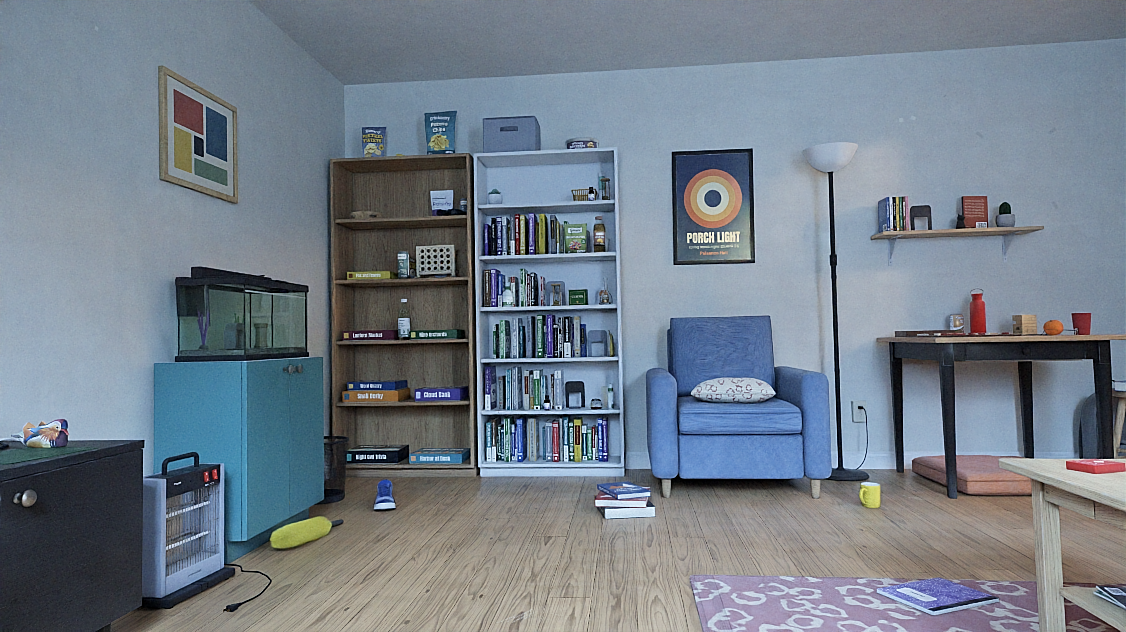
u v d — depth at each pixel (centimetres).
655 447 338.2
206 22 300.8
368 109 443.7
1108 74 401.8
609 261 422.7
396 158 407.7
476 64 415.8
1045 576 175.0
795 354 413.2
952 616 194.0
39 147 214.3
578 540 272.6
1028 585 217.0
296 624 197.5
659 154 424.9
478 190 407.9
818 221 414.5
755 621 192.0
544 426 413.1
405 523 303.3
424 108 440.2
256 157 337.9
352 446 430.1
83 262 230.0
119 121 247.9
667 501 334.0
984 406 402.2
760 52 406.9
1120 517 149.0
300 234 381.1
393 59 406.5
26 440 176.3
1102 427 326.2
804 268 414.3
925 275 407.6
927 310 406.9
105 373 238.3
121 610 178.9
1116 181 399.5
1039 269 401.8
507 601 210.9
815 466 330.0
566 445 400.4
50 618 157.6
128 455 182.1
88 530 168.6
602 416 410.7
